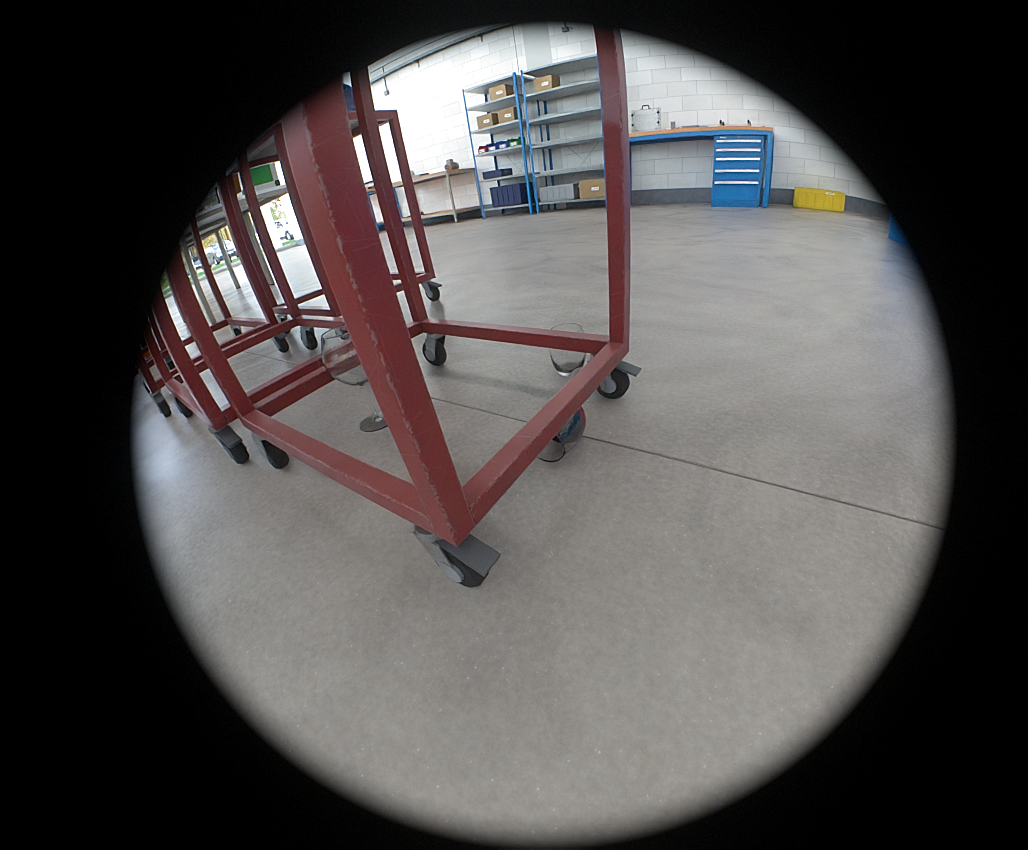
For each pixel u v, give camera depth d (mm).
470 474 606
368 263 214
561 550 464
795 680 303
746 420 638
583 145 5026
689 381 771
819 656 315
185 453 785
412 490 396
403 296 1759
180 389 797
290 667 364
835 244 1920
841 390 681
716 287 1311
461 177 6325
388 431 746
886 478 482
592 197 4954
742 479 525
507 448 438
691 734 285
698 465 563
